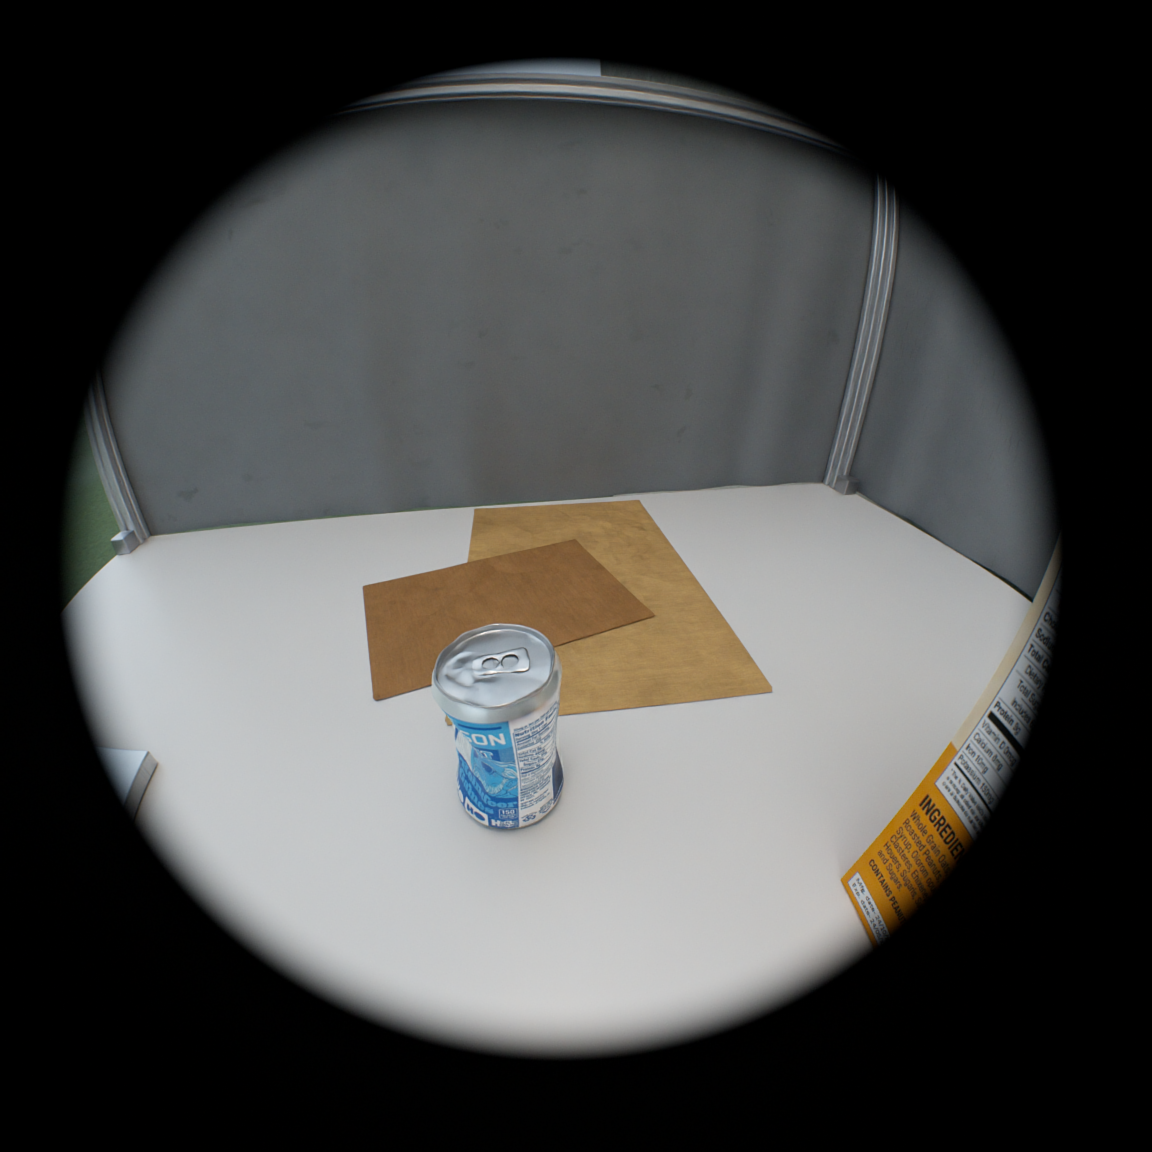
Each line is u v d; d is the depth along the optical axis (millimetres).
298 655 394
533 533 609
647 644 404
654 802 272
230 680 363
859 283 620
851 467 752
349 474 648
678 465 728
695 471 736
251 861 230
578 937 205
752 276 596
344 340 555
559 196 513
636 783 285
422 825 259
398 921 209
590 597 470
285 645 406
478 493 694
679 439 707
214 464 605
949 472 560
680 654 392
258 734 314
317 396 586
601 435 677
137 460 569
